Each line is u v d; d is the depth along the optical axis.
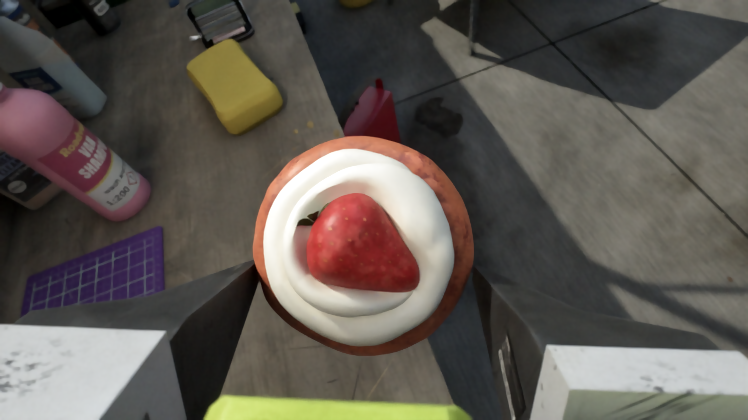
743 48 1.627
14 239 0.656
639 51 1.724
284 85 0.726
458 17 2.078
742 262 1.213
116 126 0.759
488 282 0.121
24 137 0.470
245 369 0.471
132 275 0.569
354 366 0.449
